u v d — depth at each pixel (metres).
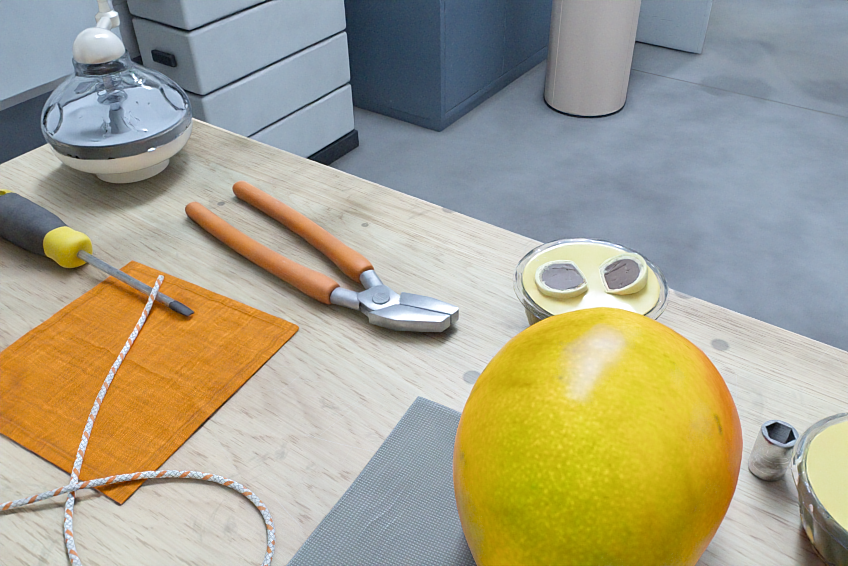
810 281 1.956
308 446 0.410
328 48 2.281
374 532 0.364
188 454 0.407
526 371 0.300
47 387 0.445
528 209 2.247
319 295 0.496
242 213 0.594
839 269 1.994
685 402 0.288
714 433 0.290
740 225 2.163
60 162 0.663
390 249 0.552
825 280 1.959
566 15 2.537
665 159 2.470
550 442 0.276
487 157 2.500
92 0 1.652
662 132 2.619
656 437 0.276
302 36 2.172
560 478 0.270
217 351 0.468
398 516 0.371
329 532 0.365
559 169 2.430
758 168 2.415
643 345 0.301
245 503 0.382
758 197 2.279
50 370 0.456
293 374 0.453
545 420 0.281
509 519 0.275
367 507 0.376
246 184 0.602
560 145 2.557
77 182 0.636
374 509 0.375
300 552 0.358
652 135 2.603
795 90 2.870
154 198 0.614
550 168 2.436
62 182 0.636
